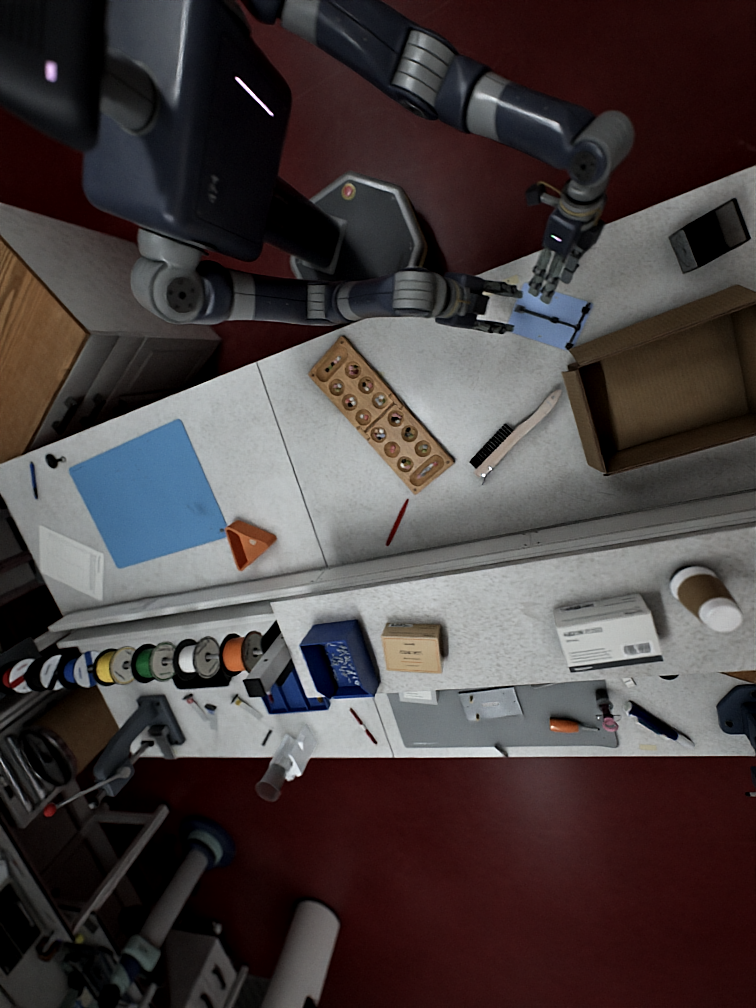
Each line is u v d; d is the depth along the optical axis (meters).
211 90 0.601
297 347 1.135
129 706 1.794
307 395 1.166
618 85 1.473
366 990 3.483
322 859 3.147
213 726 1.674
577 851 2.473
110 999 2.559
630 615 0.695
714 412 0.915
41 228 1.644
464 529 1.153
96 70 0.450
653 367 0.922
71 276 1.589
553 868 2.560
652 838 2.307
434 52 0.661
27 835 3.163
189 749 1.765
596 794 2.325
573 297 0.928
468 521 1.143
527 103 0.634
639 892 2.436
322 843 3.093
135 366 1.793
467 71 0.659
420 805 2.712
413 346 1.053
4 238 1.455
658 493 0.995
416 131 1.673
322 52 1.684
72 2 0.414
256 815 3.213
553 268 0.783
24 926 2.594
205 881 3.682
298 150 1.809
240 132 0.679
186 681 1.639
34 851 3.181
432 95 0.691
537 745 1.285
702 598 0.633
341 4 0.626
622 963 2.628
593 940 2.639
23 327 1.513
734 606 0.605
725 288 0.854
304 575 1.302
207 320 0.804
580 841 2.446
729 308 0.752
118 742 1.534
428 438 1.090
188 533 1.421
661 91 1.447
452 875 2.816
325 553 1.297
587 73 1.486
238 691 1.580
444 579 0.834
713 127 1.437
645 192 1.535
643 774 2.210
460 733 1.351
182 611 1.399
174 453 1.343
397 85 0.694
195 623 1.402
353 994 3.553
